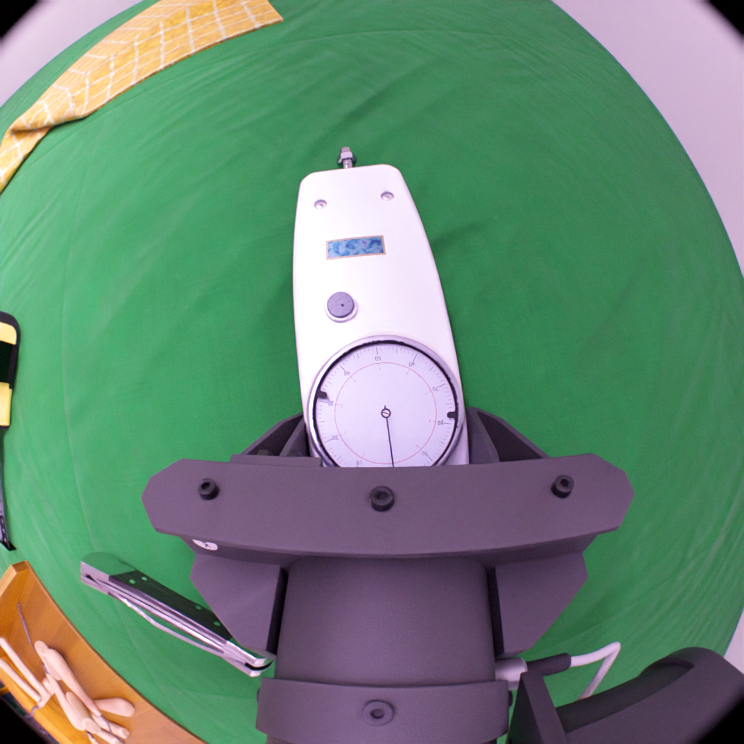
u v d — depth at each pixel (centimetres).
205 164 19.7
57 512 16.5
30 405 17.4
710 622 15.3
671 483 17.4
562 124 20.7
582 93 21.6
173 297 18.5
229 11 22.7
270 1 23.4
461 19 22.8
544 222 19.4
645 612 16.0
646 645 15.5
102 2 20.3
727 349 18.7
